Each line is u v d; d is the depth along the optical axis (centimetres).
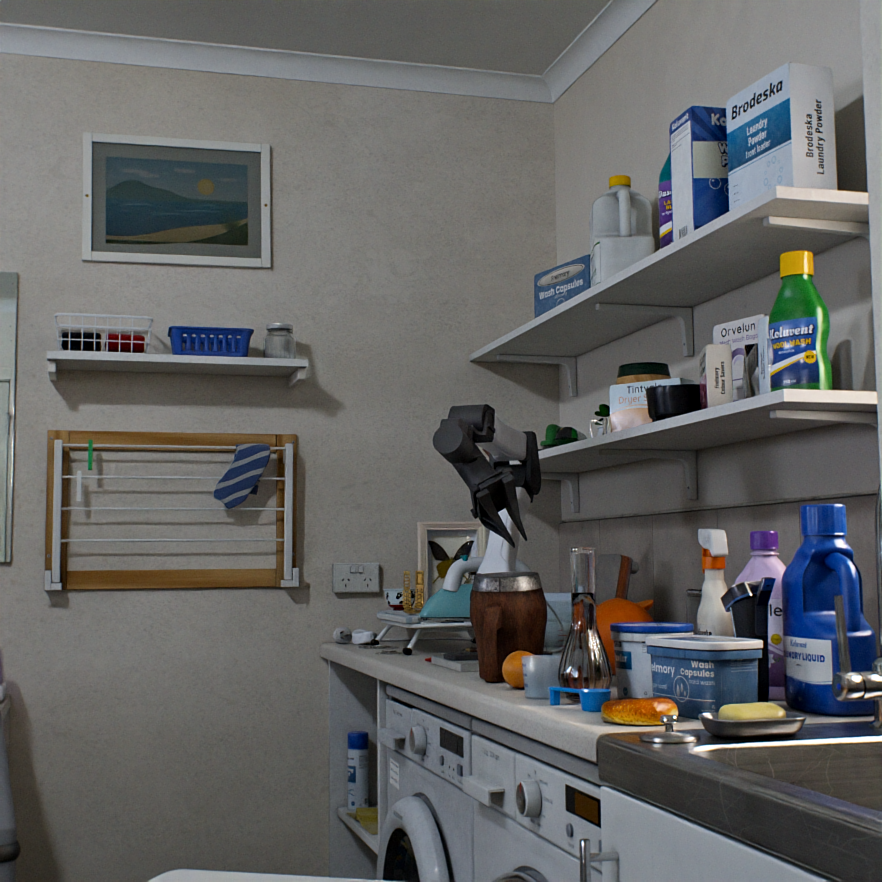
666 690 163.0
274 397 321.5
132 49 318.7
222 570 312.7
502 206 343.0
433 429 331.8
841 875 98.4
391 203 334.8
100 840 300.2
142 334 314.4
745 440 243.2
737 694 156.9
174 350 301.6
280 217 326.5
